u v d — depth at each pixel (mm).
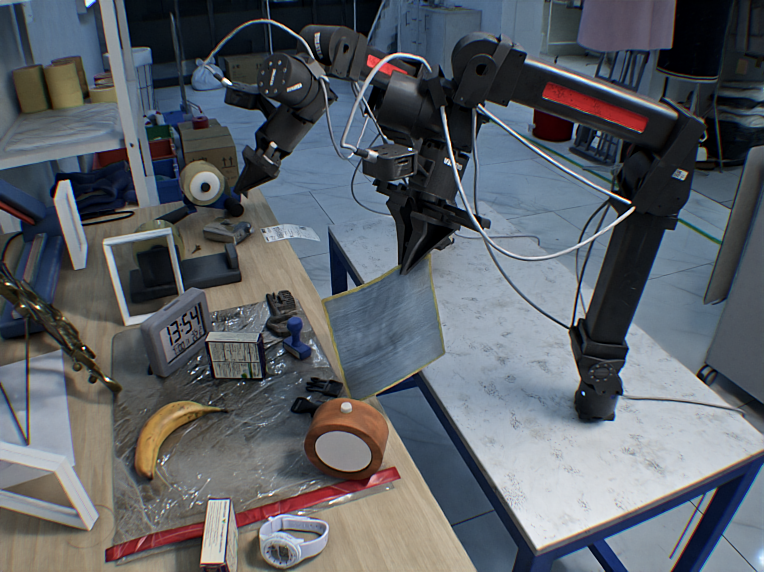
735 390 1919
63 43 3033
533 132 4422
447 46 5419
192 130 3607
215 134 3509
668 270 2645
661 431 801
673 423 813
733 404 1860
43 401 851
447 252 1271
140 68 4764
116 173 2018
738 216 1747
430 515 681
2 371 911
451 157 597
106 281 1161
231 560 583
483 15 5340
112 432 798
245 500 701
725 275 1885
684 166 598
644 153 653
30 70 1716
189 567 619
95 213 1971
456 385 900
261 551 616
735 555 1368
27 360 722
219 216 1421
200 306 943
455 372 927
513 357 957
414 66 979
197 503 696
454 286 1150
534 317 1054
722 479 755
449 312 1072
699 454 759
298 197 3422
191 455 763
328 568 621
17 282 837
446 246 1287
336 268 1425
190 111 4671
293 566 623
